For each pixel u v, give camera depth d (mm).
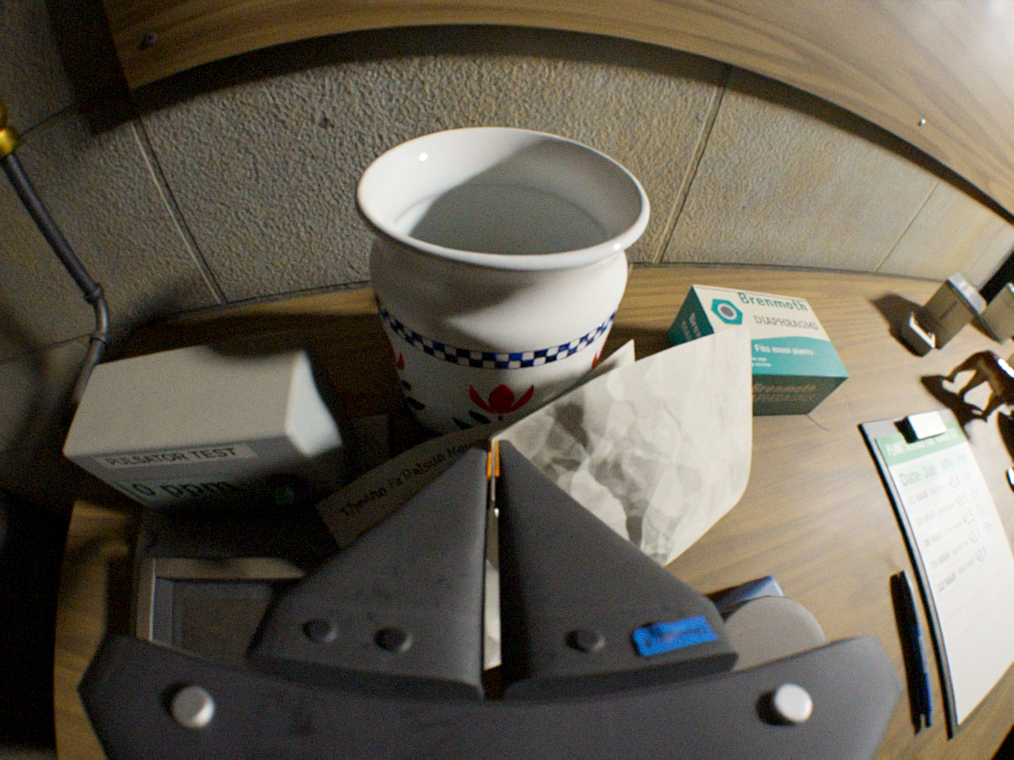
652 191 325
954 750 116
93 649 141
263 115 203
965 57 164
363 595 60
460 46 202
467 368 174
